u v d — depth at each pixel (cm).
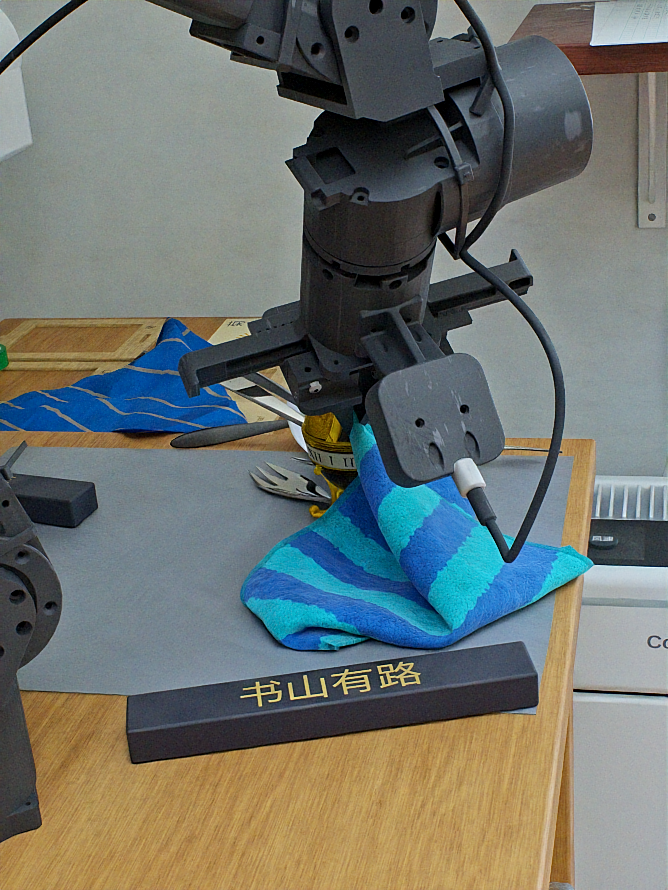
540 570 69.5
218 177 130.7
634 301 126.9
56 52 129.2
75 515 81.4
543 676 63.7
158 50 127.0
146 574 75.7
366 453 69.8
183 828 55.7
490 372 132.7
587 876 122.7
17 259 138.7
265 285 134.1
